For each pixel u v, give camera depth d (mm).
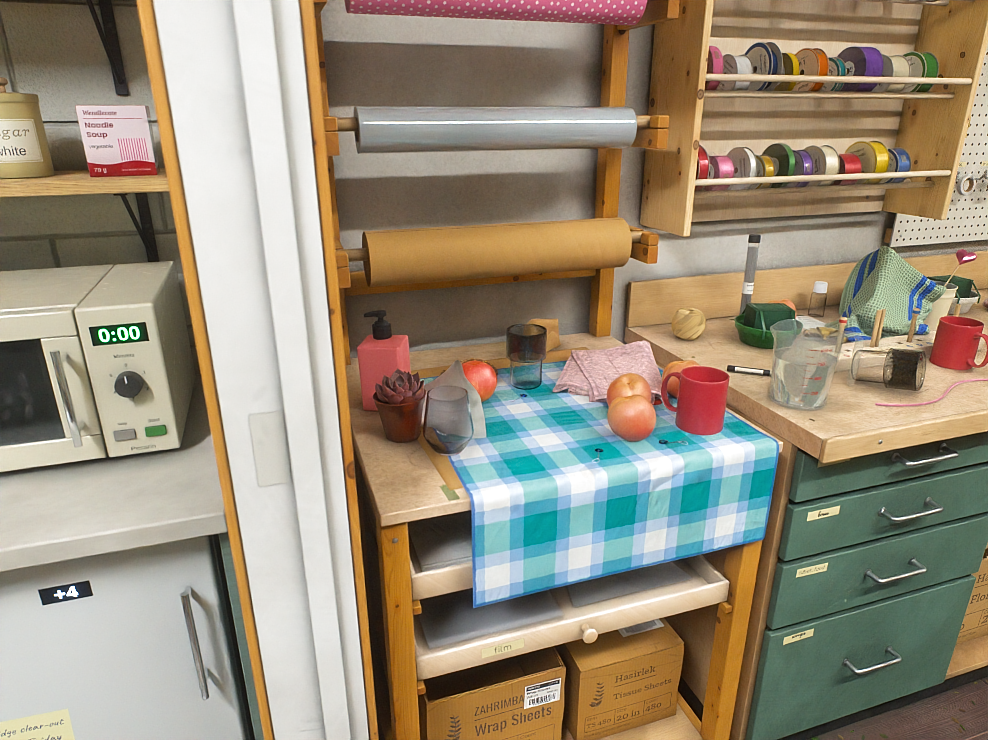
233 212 657
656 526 1090
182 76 605
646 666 1373
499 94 1446
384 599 997
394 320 1543
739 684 1447
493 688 1255
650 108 1545
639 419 1083
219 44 606
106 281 1124
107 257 1312
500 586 1027
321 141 665
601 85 1486
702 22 1335
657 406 1261
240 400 723
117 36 1193
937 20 1658
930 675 1594
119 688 1044
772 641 1353
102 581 976
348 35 1314
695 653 1601
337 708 895
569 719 1410
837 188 1622
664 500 1076
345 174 1401
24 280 1132
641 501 1061
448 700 1230
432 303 1559
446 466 1050
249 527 777
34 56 1169
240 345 703
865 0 1555
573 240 1342
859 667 1486
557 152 1531
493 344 1607
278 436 749
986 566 1669
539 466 1048
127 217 1299
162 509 938
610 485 1030
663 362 1583
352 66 1335
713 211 1696
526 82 1455
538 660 1436
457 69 1401
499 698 1269
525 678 1276
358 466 1569
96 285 1110
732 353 1542
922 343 1511
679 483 1074
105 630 1004
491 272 1319
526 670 1528
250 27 600
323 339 729
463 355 1534
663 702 1432
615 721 1402
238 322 694
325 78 1269
